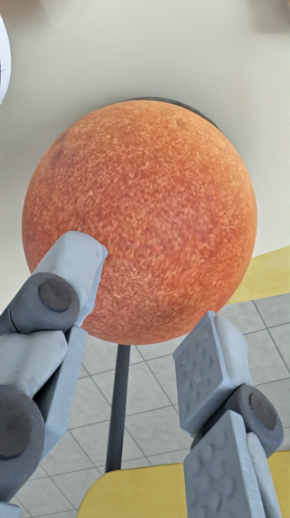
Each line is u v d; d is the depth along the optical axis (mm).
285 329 1175
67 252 96
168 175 125
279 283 575
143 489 443
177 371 109
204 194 127
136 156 127
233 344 105
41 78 191
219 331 107
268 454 86
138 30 180
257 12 173
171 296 121
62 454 1439
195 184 127
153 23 178
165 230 119
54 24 183
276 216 202
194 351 108
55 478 1485
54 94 193
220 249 127
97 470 1448
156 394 1304
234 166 143
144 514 424
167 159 128
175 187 124
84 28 182
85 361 1288
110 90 190
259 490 75
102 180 124
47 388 69
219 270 127
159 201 121
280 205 200
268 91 183
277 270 569
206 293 126
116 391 546
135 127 136
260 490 75
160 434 1359
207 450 84
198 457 86
